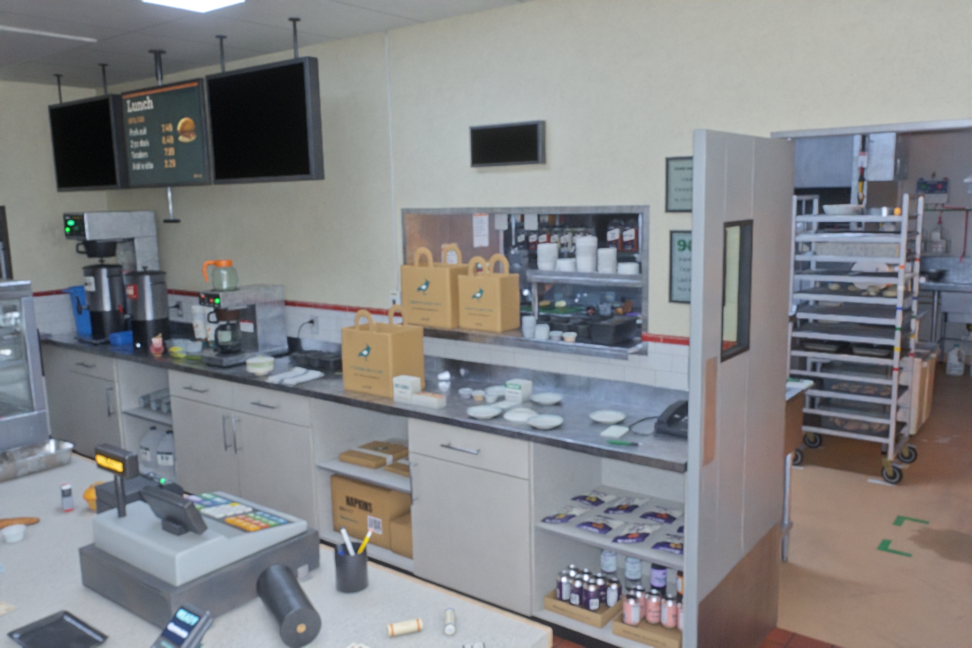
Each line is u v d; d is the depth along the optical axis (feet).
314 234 15.510
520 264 22.295
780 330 10.194
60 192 19.250
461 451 11.201
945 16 8.705
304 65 12.459
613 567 11.505
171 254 18.672
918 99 8.971
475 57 12.595
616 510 10.911
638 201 11.234
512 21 12.085
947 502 15.303
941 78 8.809
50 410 19.287
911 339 17.146
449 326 13.322
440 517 11.635
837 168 25.232
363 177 14.478
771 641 10.720
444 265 14.200
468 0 11.705
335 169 14.896
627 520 10.751
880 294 17.197
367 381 12.590
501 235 16.572
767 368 9.900
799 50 9.663
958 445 18.658
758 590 10.303
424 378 13.639
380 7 12.008
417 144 13.582
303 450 13.381
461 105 12.896
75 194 19.534
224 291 14.911
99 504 7.382
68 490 8.029
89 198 19.811
